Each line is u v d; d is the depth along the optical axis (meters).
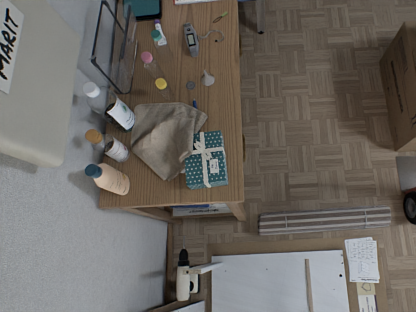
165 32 1.000
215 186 0.852
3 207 0.555
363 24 1.908
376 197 1.606
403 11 1.931
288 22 1.919
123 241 1.030
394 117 1.663
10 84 0.468
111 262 0.941
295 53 1.855
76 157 0.787
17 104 0.481
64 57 0.597
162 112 0.918
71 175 0.762
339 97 1.770
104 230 0.909
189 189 0.854
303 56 1.849
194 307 1.377
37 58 0.527
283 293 1.461
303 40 1.880
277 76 1.813
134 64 0.964
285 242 1.542
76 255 0.766
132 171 0.870
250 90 1.789
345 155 1.672
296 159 1.669
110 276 0.931
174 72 0.958
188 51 0.979
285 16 1.931
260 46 1.872
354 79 1.801
